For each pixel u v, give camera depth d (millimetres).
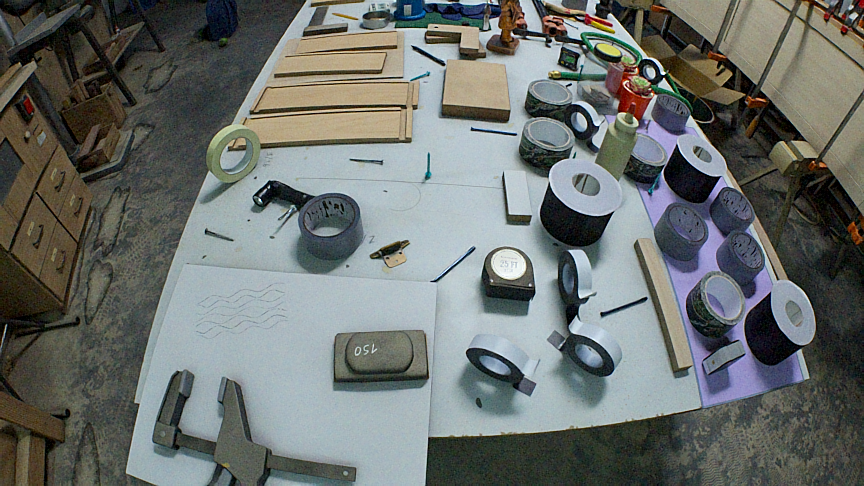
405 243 691
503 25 1028
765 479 1005
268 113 911
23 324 1132
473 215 732
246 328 579
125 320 1370
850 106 815
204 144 1973
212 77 2397
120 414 1145
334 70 986
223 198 753
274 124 864
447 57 1058
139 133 2069
